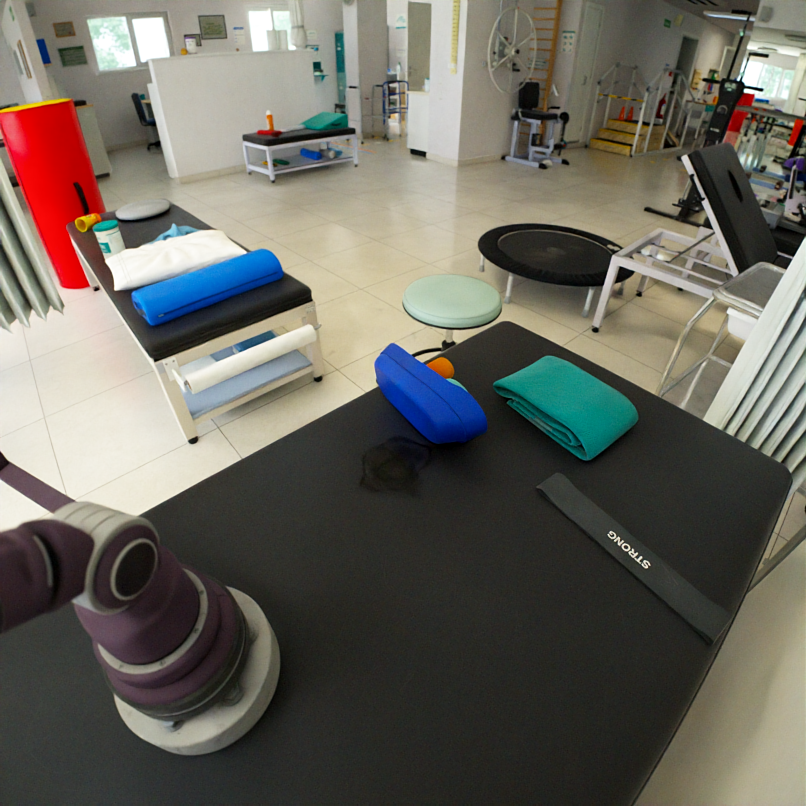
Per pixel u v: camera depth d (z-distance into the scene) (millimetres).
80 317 2461
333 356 2162
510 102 5519
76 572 245
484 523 618
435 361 773
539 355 939
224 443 1699
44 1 5303
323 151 5237
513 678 461
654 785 630
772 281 1168
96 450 1650
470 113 5168
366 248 3245
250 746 404
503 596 535
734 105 3549
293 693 446
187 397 1717
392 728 423
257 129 5117
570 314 2530
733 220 1700
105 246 1853
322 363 1953
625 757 396
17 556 217
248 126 5027
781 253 2298
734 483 672
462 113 5085
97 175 5285
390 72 8217
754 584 910
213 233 1918
